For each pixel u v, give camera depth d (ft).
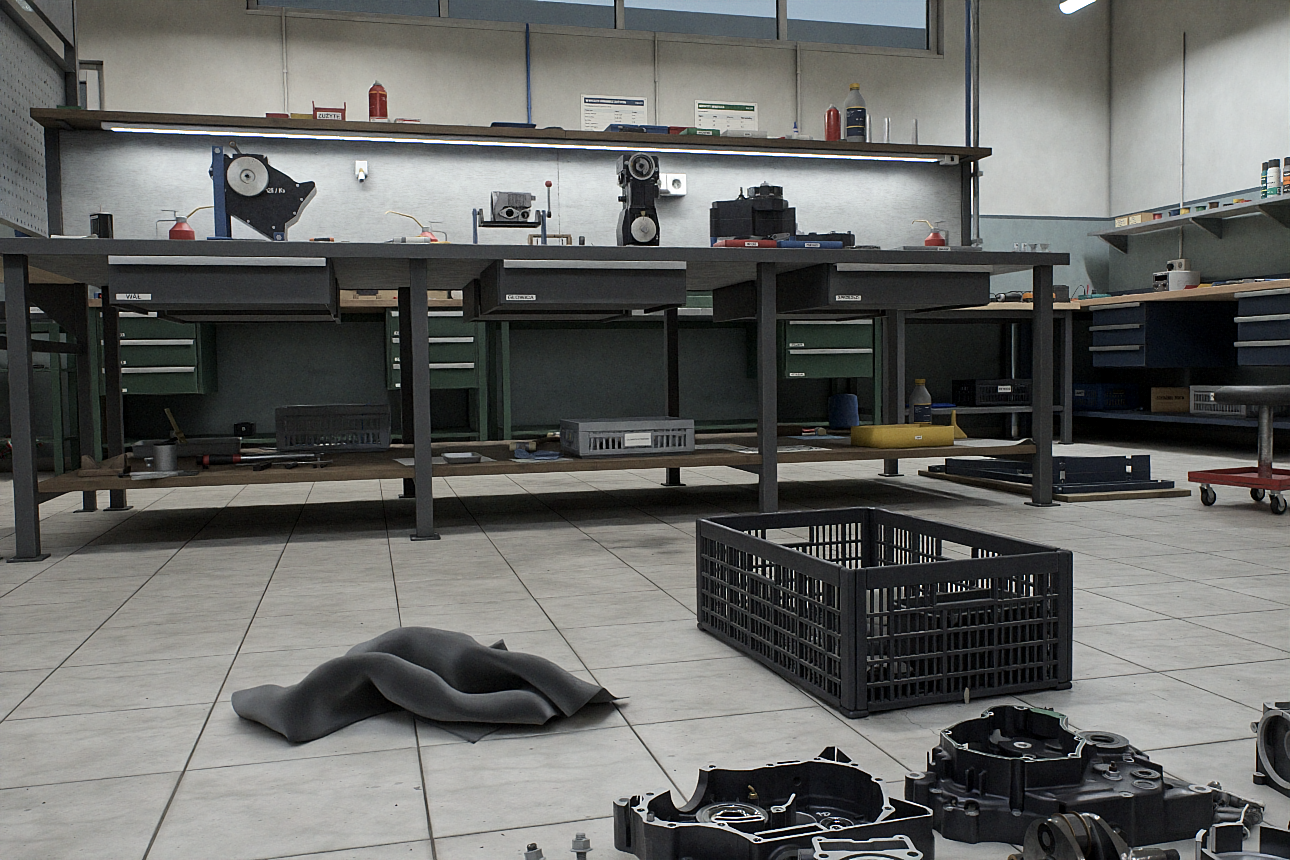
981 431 24.177
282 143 12.122
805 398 23.078
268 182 10.616
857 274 11.792
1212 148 21.733
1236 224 21.192
